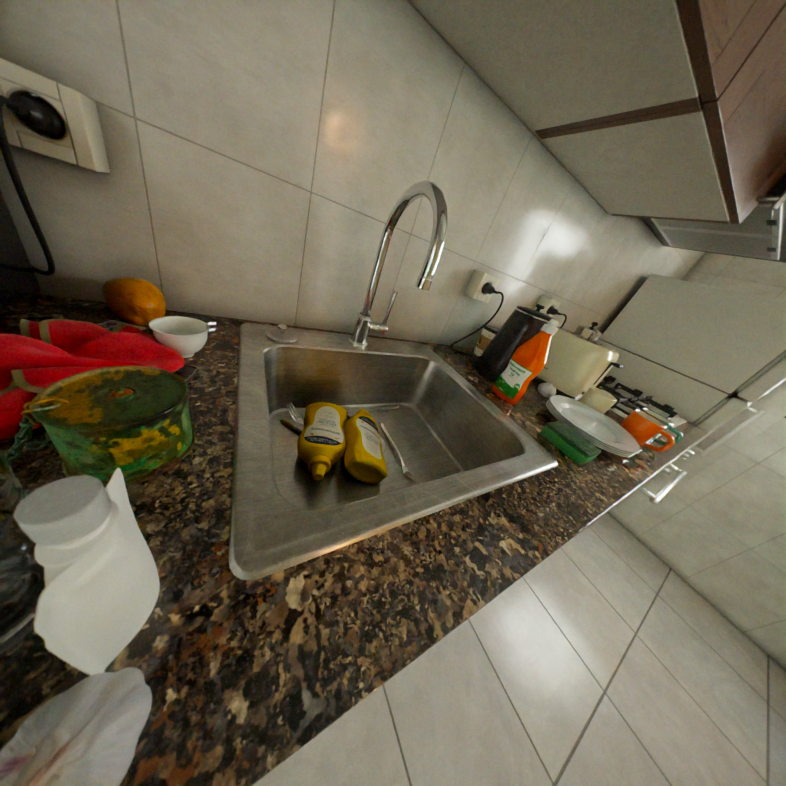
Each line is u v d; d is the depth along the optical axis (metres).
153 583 0.153
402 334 0.781
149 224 0.407
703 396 1.063
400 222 0.579
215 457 0.258
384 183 0.518
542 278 0.917
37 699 0.123
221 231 0.451
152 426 0.203
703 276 1.414
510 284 0.862
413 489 0.301
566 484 0.412
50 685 0.127
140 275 0.438
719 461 1.359
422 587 0.217
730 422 1.330
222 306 0.521
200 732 0.129
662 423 0.630
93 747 0.099
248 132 0.395
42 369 0.233
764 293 1.247
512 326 0.683
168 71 0.333
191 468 0.241
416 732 0.691
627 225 0.953
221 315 0.530
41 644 0.136
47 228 0.365
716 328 1.036
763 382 0.941
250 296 0.533
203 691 0.139
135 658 0.141
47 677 0.128
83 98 0.298
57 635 0.100
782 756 0.904
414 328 0.788
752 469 1.270
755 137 0.453
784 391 1.198
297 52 0.370
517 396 0.604
